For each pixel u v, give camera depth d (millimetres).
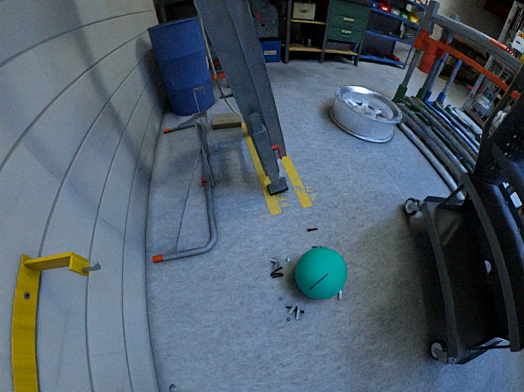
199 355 524
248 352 536
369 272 676
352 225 794
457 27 525
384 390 412
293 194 888
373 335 540
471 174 470
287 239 767
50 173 294
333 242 755
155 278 673
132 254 624
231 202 868
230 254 735
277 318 601
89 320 312
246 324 591
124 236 599
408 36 2147
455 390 322
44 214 264
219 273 693
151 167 987
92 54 427
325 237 768
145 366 437
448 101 1809
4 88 133
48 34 205
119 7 539
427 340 488
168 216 830
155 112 1151
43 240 249
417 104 1116
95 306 353
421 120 1145
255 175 954
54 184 306
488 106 1258
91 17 362
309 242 758
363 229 782
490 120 287
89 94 446
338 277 523
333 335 557
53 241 278
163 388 440
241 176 951
